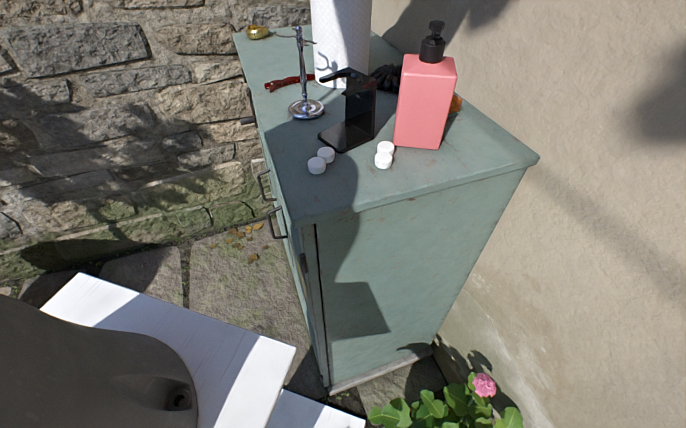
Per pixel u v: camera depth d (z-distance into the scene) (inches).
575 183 18.78
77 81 38.80
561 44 17.64
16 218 48.05
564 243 20.47
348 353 34.88
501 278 27.24
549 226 21.26
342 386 41.52
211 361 13.66
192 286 53.99
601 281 18.71
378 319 30.87
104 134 43.64
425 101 18.13
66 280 54.99
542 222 21.73
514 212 23.98
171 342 14.25
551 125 19.36
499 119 23.20
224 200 59.06
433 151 20.33
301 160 19.73
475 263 30.37
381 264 23.43
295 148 20.66
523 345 26.60
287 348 14.03
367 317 29.57
